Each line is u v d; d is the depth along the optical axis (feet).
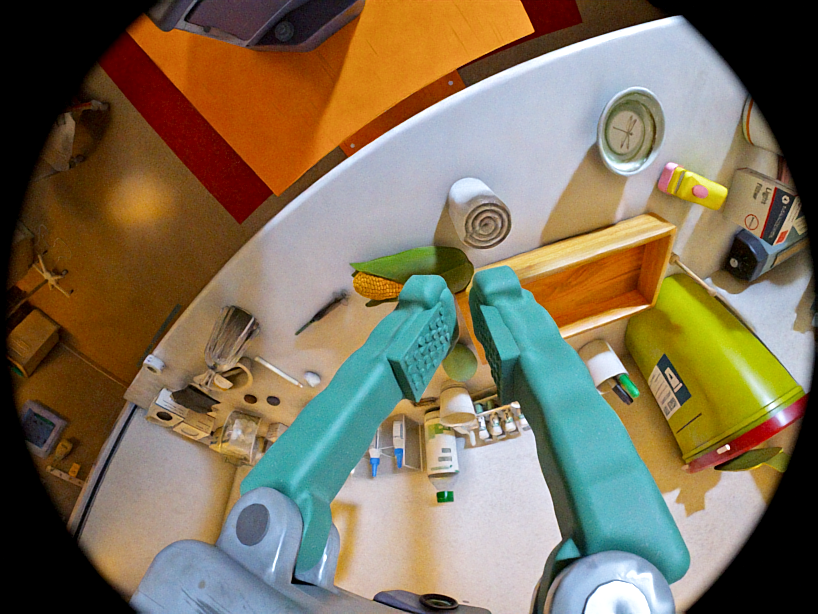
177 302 5.254
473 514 1.510
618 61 0.472
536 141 0.700
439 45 0.814
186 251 4.290
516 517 1.358
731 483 0.724
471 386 1.772
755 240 0.731
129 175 2.976
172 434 2.600
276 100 0.941
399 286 0.896
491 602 1.040
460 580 1.221
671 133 0.596
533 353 0.198
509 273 0.265
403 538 1.604
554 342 0.206
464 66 2.537
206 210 3.754
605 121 0.596
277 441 0.191
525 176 0.789
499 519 1.402
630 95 0.509
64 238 3.447
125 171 2.904
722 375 0.678
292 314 1.232
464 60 0.860
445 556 1.382
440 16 0.717
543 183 0.803
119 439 1.958
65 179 2.579
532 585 1.012
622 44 0.430
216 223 3.961
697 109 0.505
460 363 1.285
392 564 1.485
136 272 4.490
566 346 0.196
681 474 0.948
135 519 1.666
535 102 0.610
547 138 0.689
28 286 4.178
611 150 0.664
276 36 0.647
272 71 0.838
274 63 0.813
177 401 1.674
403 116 3.002
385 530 1.711
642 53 0.432
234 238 4.223
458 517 1.544
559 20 1.943
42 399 4.837
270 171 1.197
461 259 0.881
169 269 4.548
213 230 4.051
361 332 1.337
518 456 1.634
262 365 1.552
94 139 2.324
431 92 2.769
